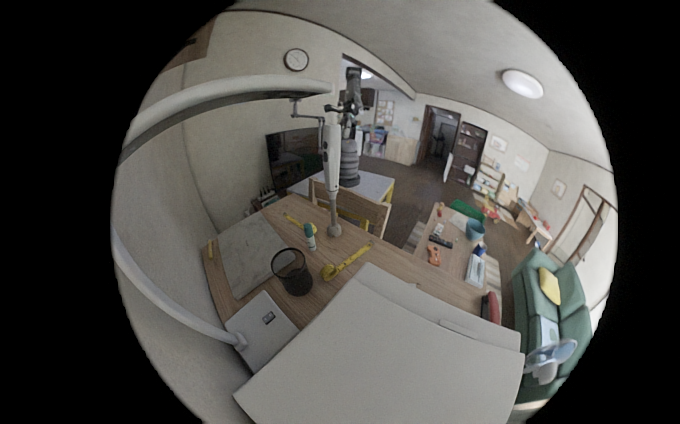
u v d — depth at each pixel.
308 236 0.383
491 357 0.093
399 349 0.131
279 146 0.939
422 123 3.445
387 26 0.500
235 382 0.067
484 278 0.670
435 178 3.502
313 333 0.139
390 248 0.466
